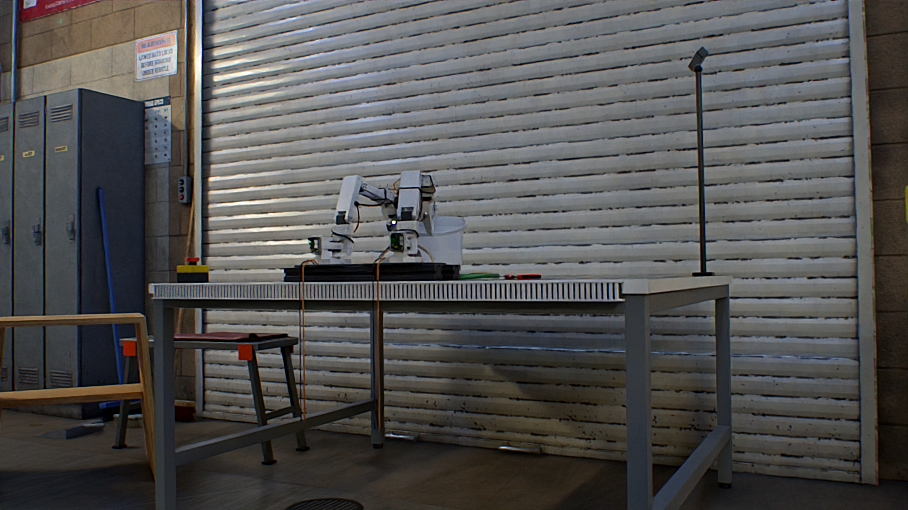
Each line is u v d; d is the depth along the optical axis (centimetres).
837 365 265.9
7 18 511.9
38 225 417.2
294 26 387.9
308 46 383.2
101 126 416.6
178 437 356.1
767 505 239.5
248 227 397.9
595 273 308.8
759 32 282.8
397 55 358.7
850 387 263.8
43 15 492.3
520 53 327.9
